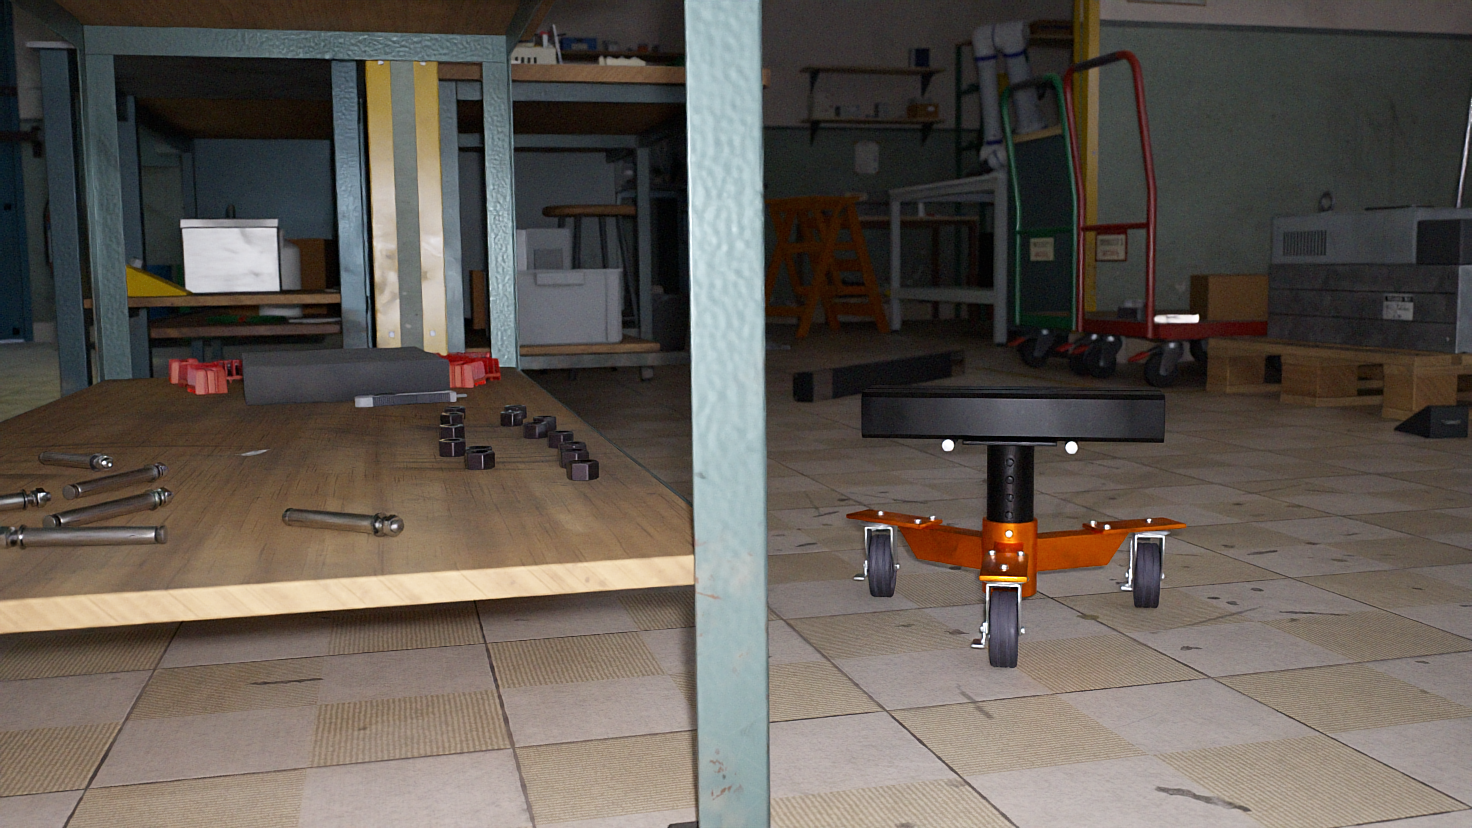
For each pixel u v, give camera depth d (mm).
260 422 1553
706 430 801
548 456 1246
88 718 1132
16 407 3757
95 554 840
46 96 2562
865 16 8295
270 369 1745
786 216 7135
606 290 3131
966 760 1013
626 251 4492
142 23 2141
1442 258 3128
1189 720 1093
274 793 966
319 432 1451
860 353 5494
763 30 8147
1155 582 1413
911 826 896
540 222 4809
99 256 2189
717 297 795
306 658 1300
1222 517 1943
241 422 1555
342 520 892
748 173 792
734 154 789
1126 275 4804
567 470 1109
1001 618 1213
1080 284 4182
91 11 2034
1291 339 3664
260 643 1354
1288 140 4911
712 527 809
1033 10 8563
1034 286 5212
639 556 815
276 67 2845
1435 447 2615
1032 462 1351
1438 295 3140
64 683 1229
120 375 2215
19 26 7150
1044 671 1230
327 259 4422
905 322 8186
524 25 1974
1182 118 4796
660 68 2995
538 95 2970
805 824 902
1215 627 1367
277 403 1753
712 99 782
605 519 935
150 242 7420
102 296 2196
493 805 940
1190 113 4802
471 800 949
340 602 768
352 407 1706
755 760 831
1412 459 2466
